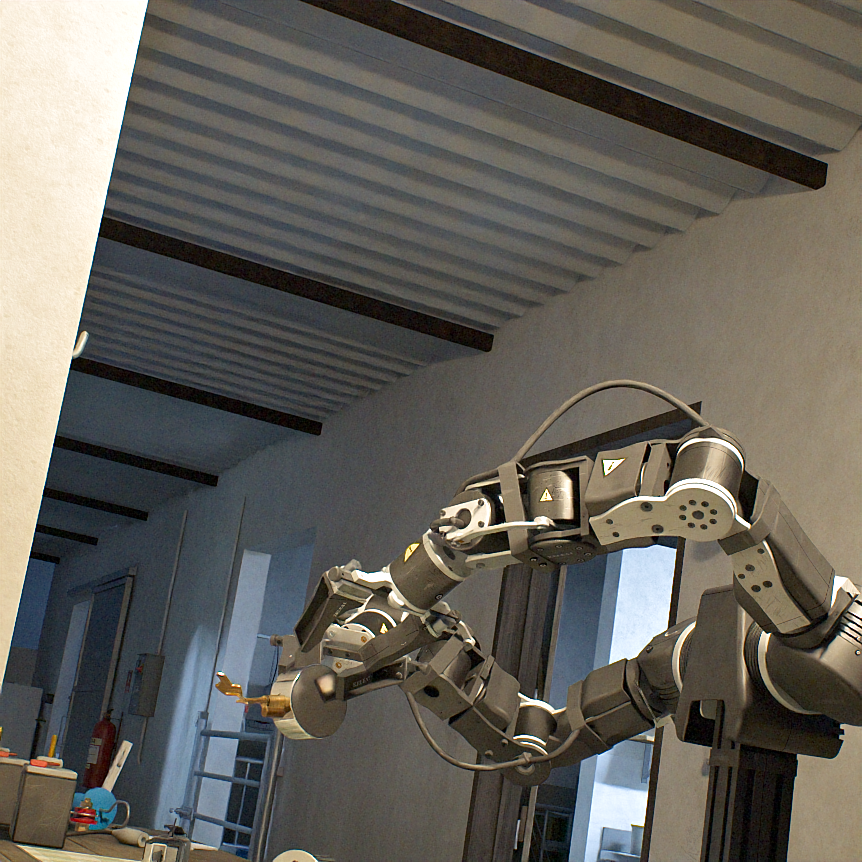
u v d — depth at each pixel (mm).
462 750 4989
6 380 929
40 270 947
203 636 8584
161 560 10123
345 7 3339
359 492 6583
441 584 1407
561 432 4836
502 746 1715
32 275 945
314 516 7120
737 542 1287
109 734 10054
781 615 1328
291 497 7555
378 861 5442
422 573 1404
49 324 944
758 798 1469
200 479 9086
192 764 7947
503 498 1377
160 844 1685
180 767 8397
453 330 5495
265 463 8175
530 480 1371
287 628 10426
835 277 3624
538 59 3501
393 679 1586
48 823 1946
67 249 955
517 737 1733
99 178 970
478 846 4791
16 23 965
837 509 3412
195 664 8610
